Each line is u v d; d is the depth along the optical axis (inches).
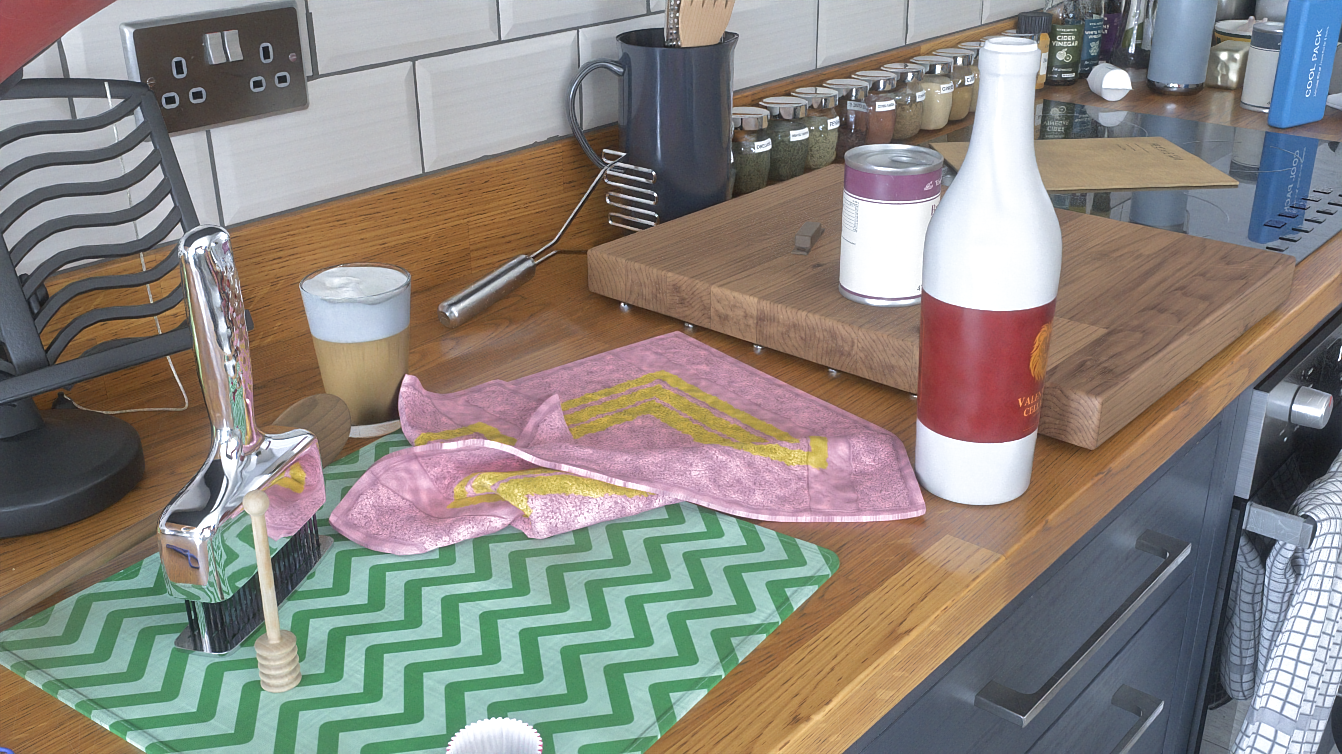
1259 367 43.41
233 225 41.58
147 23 37.32
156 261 39.39
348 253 44.66
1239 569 50.67
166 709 25.87
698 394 38.86
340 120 43.42
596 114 52.50
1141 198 56.60
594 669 26.91
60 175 36.87
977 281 30.49
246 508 24.76
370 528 31.47
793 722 25.50
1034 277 30.46
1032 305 30.77
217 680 26.70
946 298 31.15
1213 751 55.50
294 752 24.68
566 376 40.14
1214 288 41.84
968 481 32.67
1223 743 56.58
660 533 31.77
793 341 40.93
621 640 27.81
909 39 68.89
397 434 36.77
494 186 48.91
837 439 34.93
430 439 35.28
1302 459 53.97
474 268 49.22
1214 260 44.27
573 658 27.26
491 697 26.12
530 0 48.33
